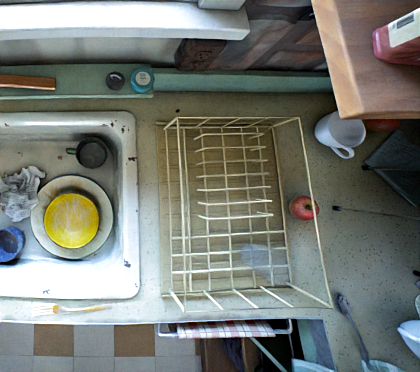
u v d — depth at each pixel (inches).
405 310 21.54
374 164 23.96
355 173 24.29
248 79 23.11
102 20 14.21
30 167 30.17
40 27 14.20
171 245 22.22
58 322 21.79
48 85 20.76
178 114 26.05
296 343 31.22
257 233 22.22
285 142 25.18
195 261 22.68
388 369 20.31
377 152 24.32
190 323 22.80
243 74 22.33
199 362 50.01
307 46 18.56
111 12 14.32
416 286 21.95
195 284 22.20
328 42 8.37
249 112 25.97
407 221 23.18
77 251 27.79
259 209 23.59
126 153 24.79
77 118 25.59
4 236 29.05
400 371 19.99
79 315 21.92
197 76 22.76
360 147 24.89
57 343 51.37
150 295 22.22
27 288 22.07
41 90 21.20
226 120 25.82
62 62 22.45
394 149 24.55
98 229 28.53
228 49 18.77
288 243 22.49
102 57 21.61
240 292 21.64
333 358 20.76
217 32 14.28
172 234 23.30
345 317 21.42
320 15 8.66
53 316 21.92
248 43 17.89
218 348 47.74
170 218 22.76
